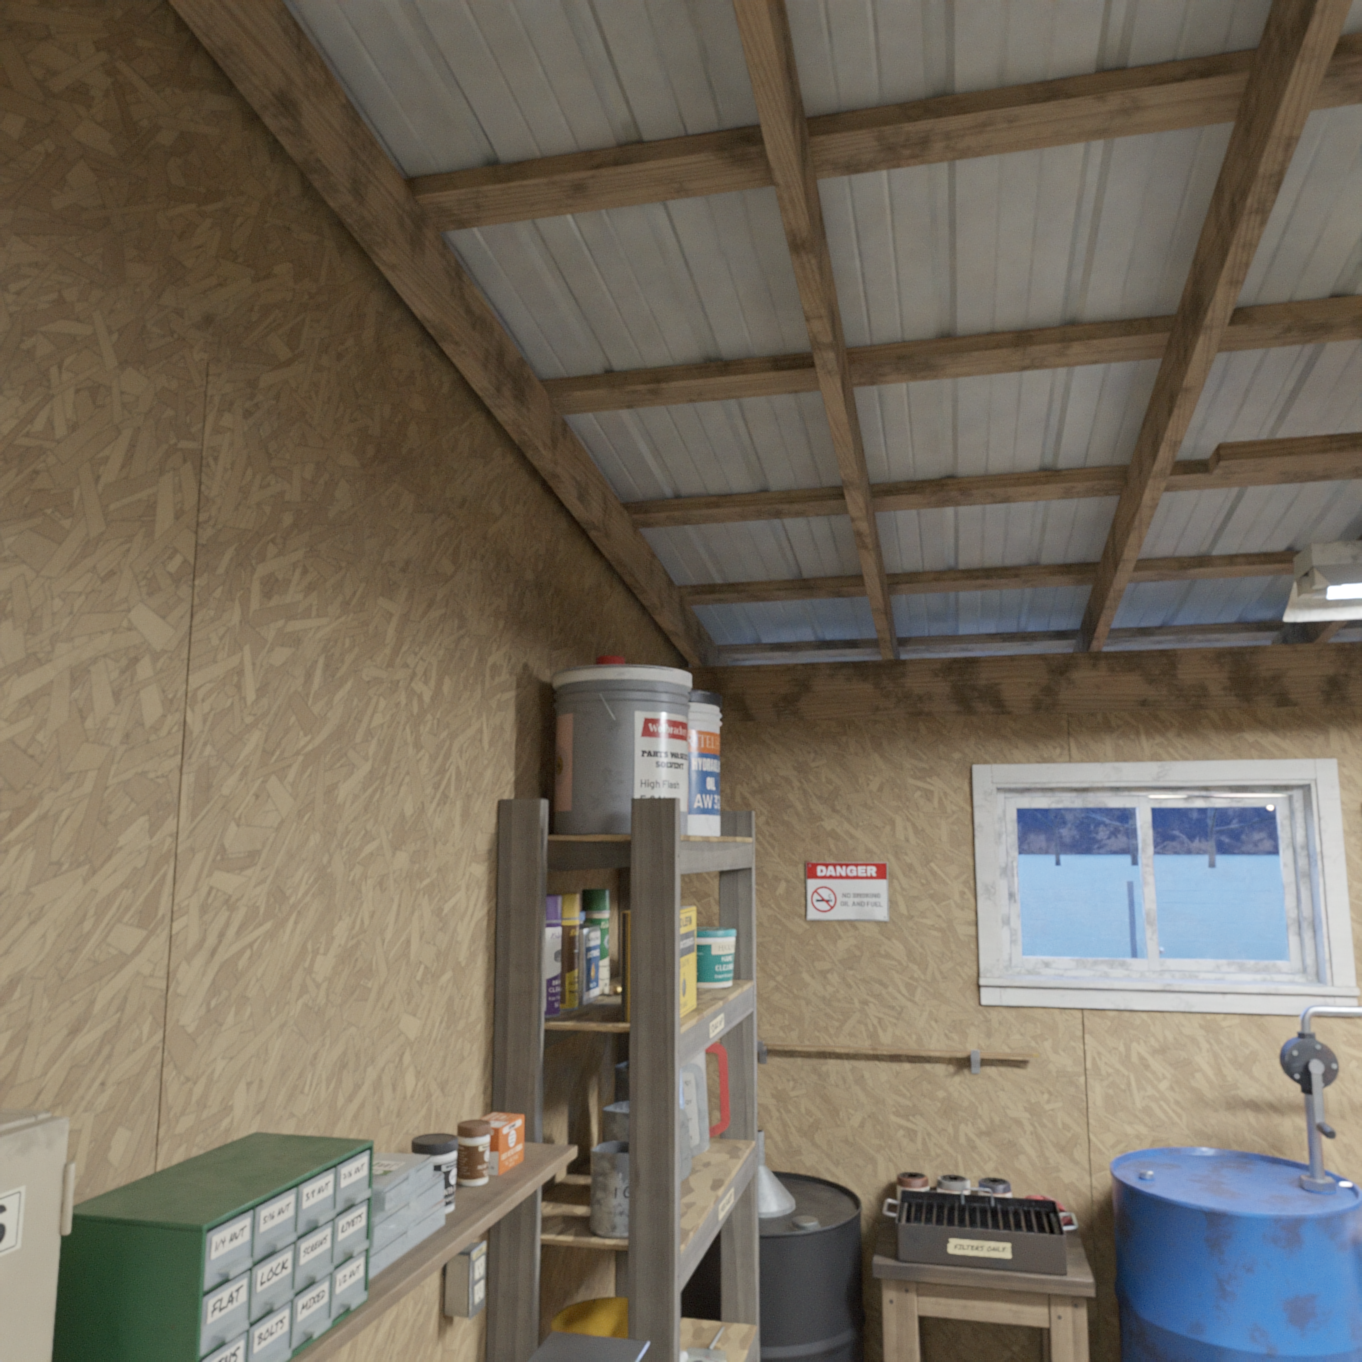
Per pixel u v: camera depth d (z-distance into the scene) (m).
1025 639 3.801
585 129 1.672
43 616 1.115
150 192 1.290
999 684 3.472
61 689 1.134
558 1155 1.926
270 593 1.490
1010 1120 3.288
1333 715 3.237
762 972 3.519
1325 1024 3.131
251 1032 1.417
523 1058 2.119
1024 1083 3.293
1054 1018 3.299
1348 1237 2.588
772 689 3.640
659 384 2.284
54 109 1.153
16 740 1.077
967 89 1.576
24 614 1.092
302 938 1.534
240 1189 1.141
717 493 2.854
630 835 2.171
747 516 2.890
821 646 3.965
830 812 3.539
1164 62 1.521
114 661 1.207
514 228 1.896
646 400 2.347
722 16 1.473
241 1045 1.397
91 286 1.193
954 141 1.619
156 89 1.306
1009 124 1.585
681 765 2.338
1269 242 1.866
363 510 1.735
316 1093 1.555
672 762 2.311
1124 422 2.451
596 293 2.060
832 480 2.763
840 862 3.505
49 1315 0.973
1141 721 3.359
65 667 1.140
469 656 2.100
